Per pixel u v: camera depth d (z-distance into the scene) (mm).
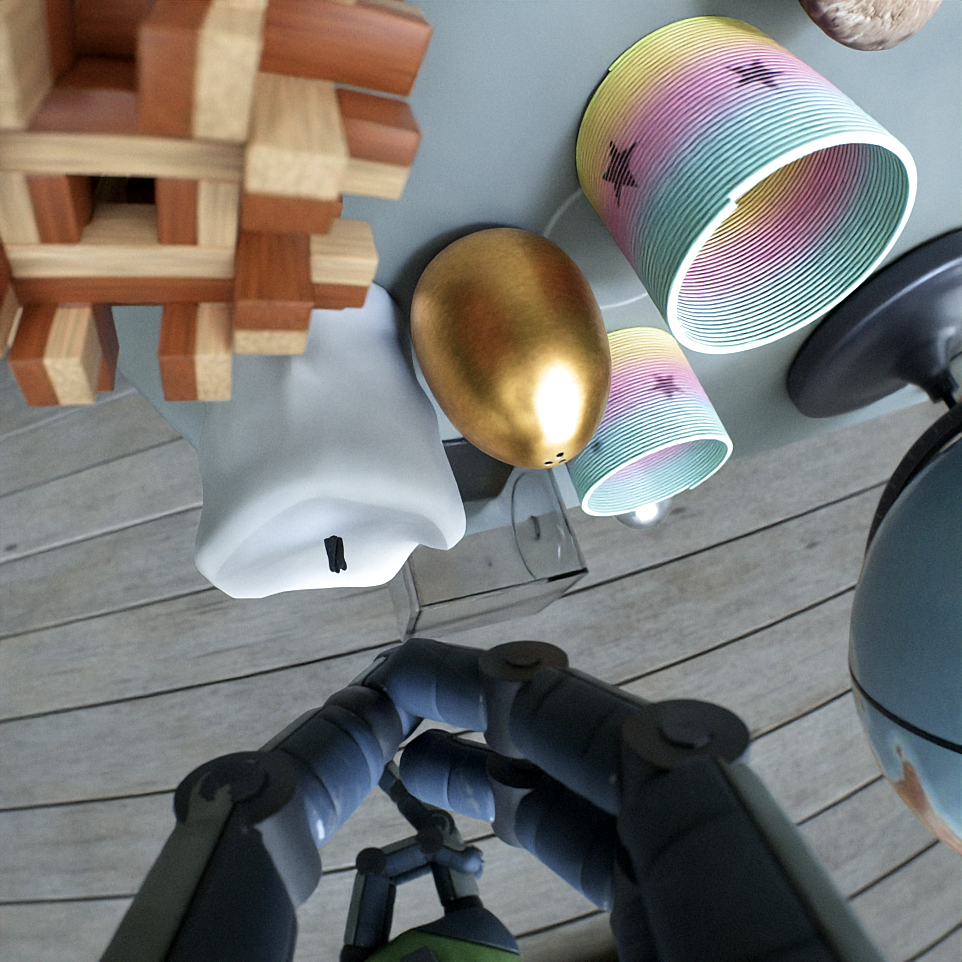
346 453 112
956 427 232
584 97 108
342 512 121
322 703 551
